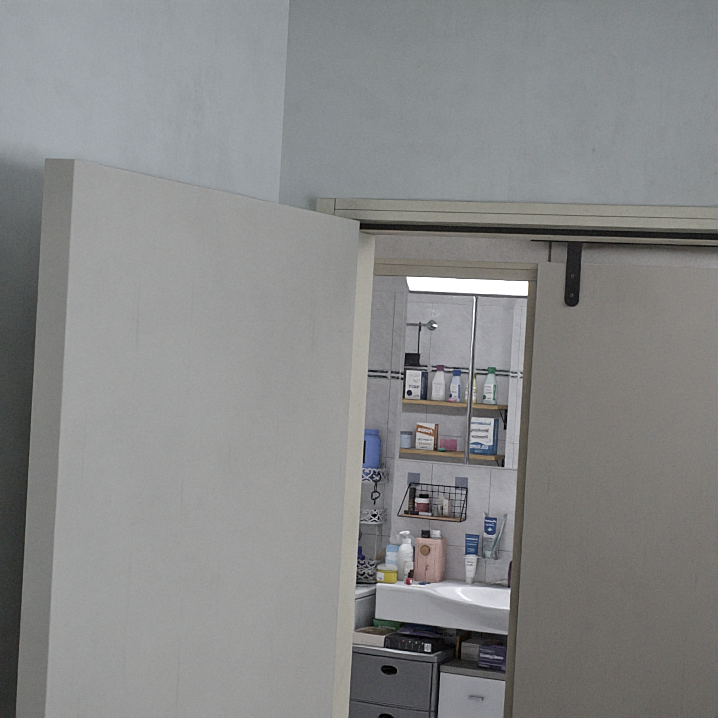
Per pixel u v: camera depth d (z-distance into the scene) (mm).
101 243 2037
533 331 4745
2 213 2167
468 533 7156
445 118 2758
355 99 2819
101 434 2063
